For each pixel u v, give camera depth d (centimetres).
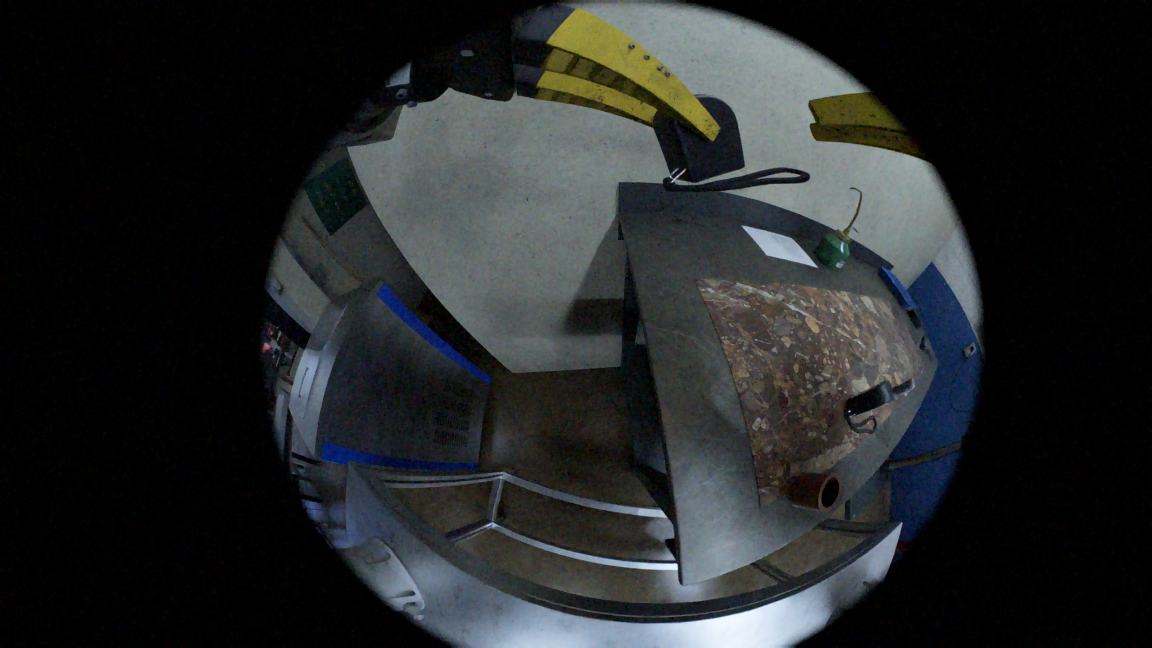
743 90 12.3
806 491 10.5
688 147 8.2
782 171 8.3
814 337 22.3
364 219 55.3
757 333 22.3
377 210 19.5
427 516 55.1
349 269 50.4
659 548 62.2
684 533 11.7
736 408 17.7
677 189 10.4
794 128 16.1
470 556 12.9
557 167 28.0
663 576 52.4
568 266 50.8
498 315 64.0
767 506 12.2
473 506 66.5
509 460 83.2
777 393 18.2
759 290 26.4
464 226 34.0
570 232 41.9
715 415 17.4
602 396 103.7
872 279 37.8
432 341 57.4
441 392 60.6
